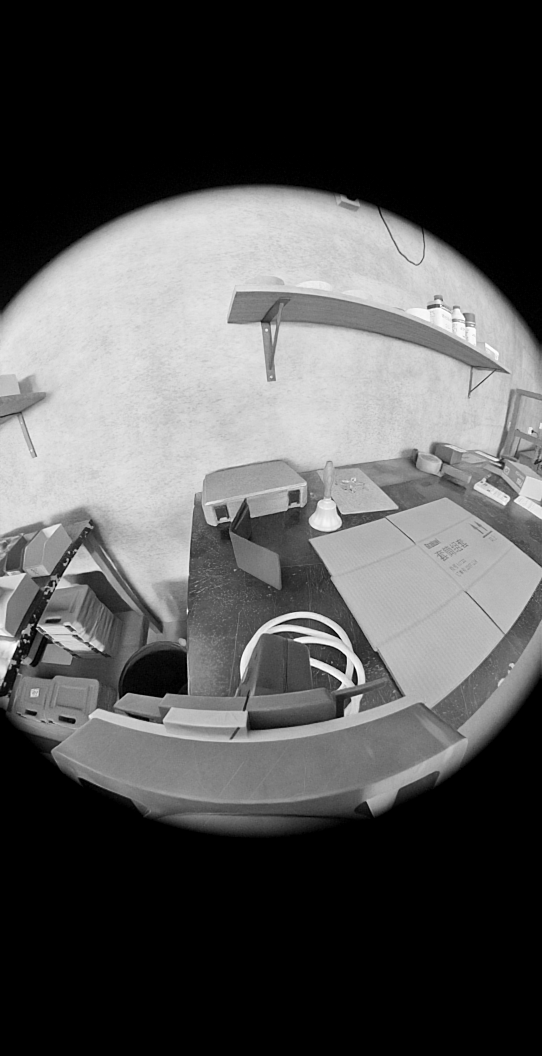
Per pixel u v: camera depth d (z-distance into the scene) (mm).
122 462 610
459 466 738
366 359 599
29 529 605
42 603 335
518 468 486
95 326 364
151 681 613
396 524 448
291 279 415
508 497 456
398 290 446
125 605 960
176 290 377
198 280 374
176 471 677
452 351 534
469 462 777
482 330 536
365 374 631
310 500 598
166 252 294
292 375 595
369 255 362
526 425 1063
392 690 179
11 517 548
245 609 324
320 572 373
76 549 533
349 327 526
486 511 437
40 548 458
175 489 709
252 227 287
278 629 280
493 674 133
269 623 282
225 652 261
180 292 384
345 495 596
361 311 376
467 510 458
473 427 884
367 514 509
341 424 721
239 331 490
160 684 654
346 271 405
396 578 322
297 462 766
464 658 170
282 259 370
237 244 321
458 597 253
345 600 308
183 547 846
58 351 358
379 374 637
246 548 350
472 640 186
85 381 442
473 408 809
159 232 242
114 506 678
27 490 531
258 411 638
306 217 269
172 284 363
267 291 296
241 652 260
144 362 473
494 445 1037
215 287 398
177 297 391
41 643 651
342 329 530
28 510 567
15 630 239
